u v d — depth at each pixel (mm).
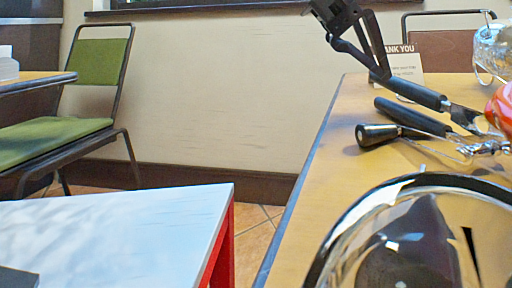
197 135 1337
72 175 1441
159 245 317
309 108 1237
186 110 1358
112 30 1477
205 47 1361
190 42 1379
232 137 1300
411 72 530
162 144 1371
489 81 538
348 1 233
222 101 1323
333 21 251
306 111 1239
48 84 755
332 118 368
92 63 1247
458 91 475
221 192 412
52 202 402
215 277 395
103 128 1099
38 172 847
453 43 966
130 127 1414
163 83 1393
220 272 396
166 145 1366
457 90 482
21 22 1347
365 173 235
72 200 405
